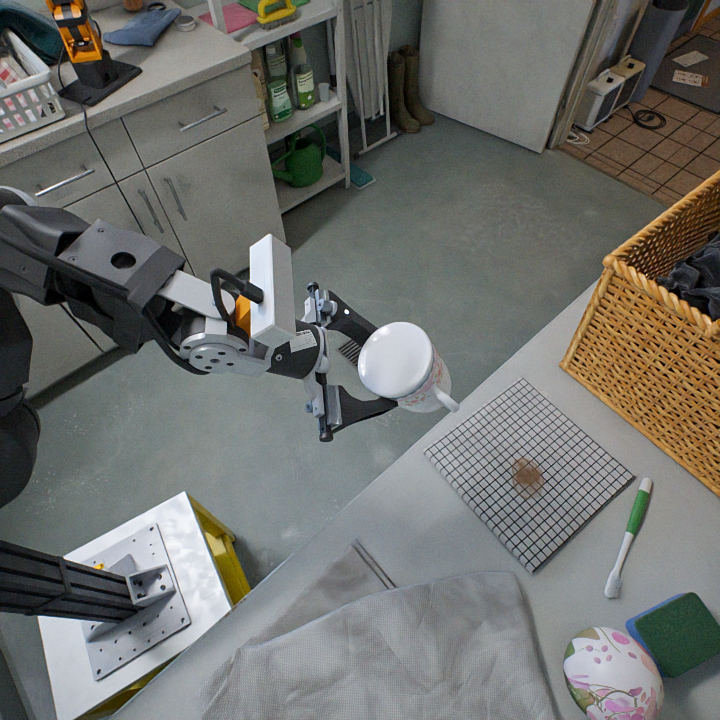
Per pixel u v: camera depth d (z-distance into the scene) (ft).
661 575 2.049
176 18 4.908
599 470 2.287
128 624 3.177
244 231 6.230
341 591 2.007
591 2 6.477
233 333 1.229
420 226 7.514
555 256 7.111
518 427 2.417
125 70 4.414
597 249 7.175
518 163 8.345
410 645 1.876
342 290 6.816
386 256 7.169
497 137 8.776
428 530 2.167
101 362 6.212
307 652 1.866
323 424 1.397
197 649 1.928
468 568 2.077
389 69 8.343
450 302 6.663
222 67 4.595
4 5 3.967
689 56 10.224
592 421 2.447
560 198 7.822
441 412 5.736
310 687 1.802
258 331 1.105
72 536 5.019
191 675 1.881
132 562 3.373
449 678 1.818
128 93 4.266
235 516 5.104
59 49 4.459
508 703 1.778
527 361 2.652
